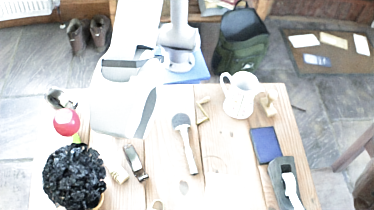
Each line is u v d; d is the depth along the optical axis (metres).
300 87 2.073
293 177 0.773
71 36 1.672
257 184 0.813
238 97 0.840
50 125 0.761
